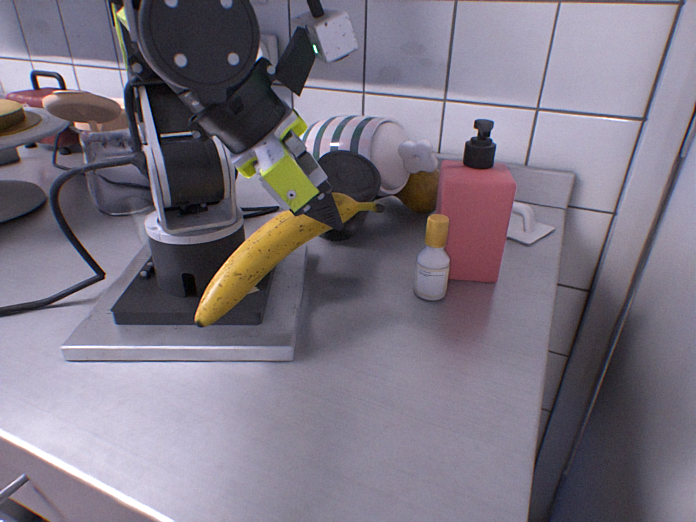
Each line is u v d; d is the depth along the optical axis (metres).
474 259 0.544
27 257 0.591
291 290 0.505
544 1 0.672
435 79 0.779
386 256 0.613
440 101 0.793
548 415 0.983
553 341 0.902
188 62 0.251
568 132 0.732
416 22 0.753
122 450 0.342
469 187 0.503
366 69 0.820
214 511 0.302
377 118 0.653
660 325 0.610
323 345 0.451
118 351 0.419
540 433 1.012
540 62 0.706
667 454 0.484
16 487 0.437
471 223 0.523
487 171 0.514
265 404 0.384
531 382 0.412
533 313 0.506
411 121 0.827
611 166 0.728
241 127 0.334
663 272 0.653
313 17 0.332
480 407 0.385
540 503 1.083
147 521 0.304
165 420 0.367
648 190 0.709
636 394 0.644
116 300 0.481
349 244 0.642
